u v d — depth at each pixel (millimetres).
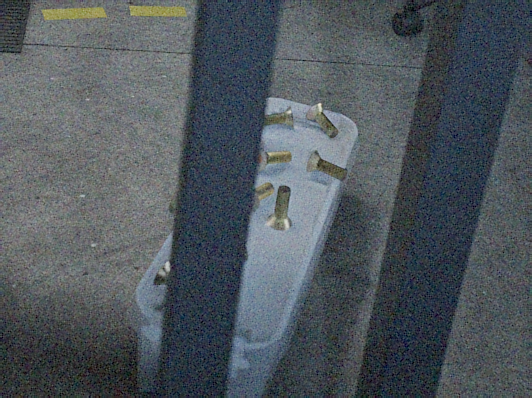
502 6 621
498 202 1414
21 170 1342
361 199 1374
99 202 1293
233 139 479
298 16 1963
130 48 1733
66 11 1848
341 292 1184
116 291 1138
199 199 492
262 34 455
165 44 1766
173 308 521
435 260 706
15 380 1003
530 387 1085
